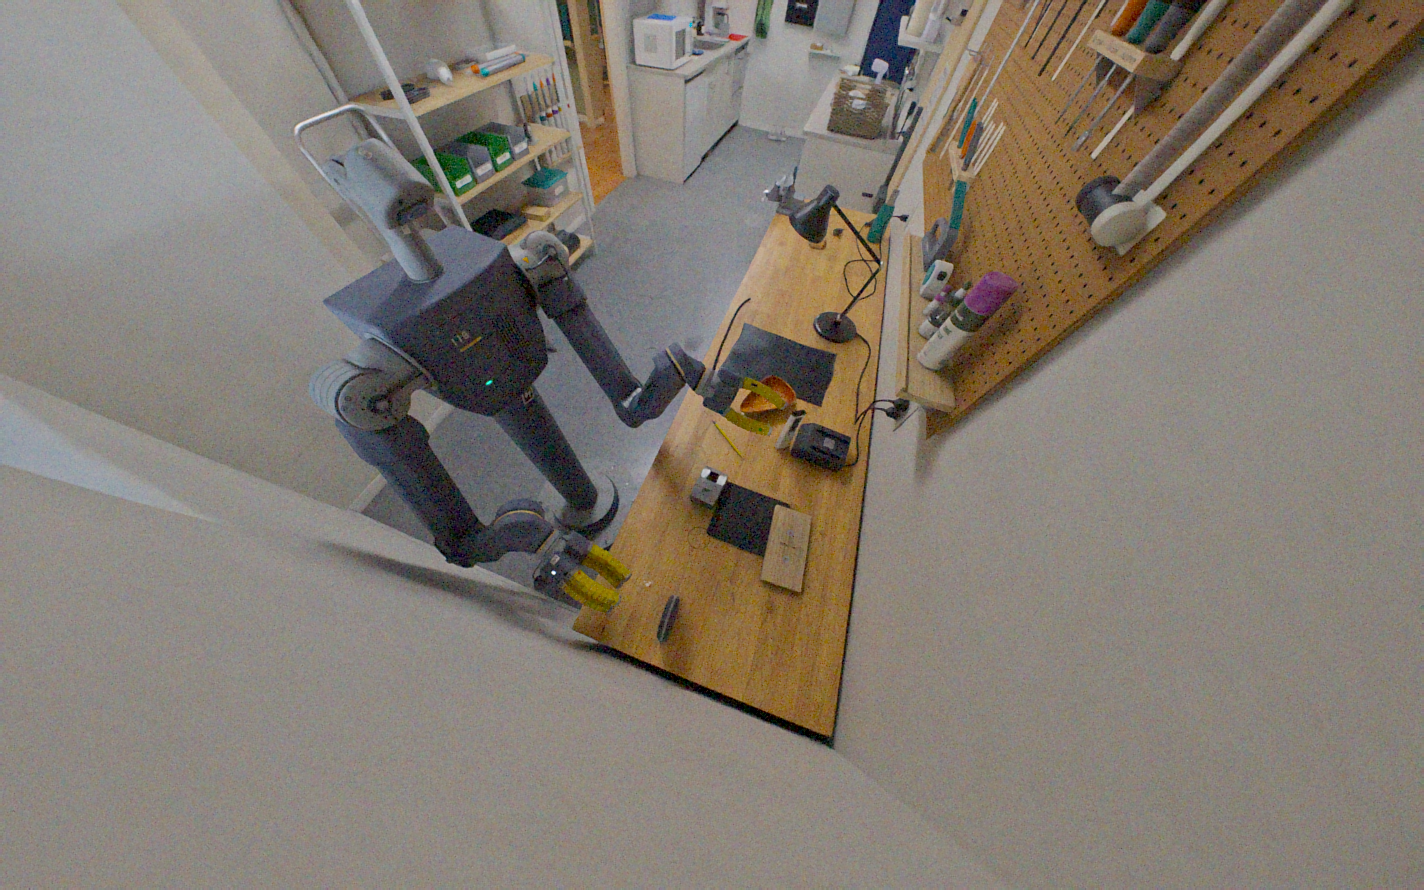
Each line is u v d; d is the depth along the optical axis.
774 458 0.985
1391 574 0.162
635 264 2.913
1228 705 0.210
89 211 0.756
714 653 0.729
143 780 0.096
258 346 1.158
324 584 0.382
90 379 0.840
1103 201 0.379
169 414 1.003
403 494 0.668
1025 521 0.426
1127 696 0.267
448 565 1.211
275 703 0.160
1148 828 0.224
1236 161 0.284
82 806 0.080
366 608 0.366
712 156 4.184
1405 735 0.140
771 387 1.101
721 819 0.232
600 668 0.573
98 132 0.728
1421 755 0.133
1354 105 0.221
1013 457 0.481
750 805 0.272
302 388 1.323
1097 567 0.325
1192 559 0.256
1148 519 0.296
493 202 2.268
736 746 0.430
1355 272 0.207
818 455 0.934
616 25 2.736
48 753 0.088
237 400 1.149
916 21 1.948
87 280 0.788
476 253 0.639
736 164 4.101
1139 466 0.317
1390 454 0.175
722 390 0.656
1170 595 0.262
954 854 0.323
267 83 1.177
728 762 0.357
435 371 0.636
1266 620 0.206
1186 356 0.304
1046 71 0.665
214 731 0.128
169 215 0.881
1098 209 0.381
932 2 1.865
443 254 0.633
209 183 0.931
